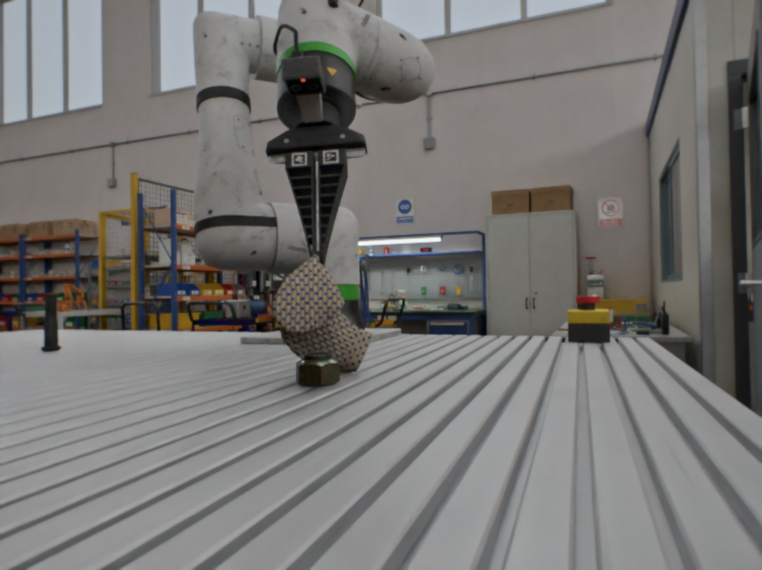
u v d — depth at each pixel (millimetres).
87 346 1006
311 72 576
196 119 7733
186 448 325
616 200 5613
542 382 536
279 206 999
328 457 303
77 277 7954
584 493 276
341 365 616
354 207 6768
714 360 2689
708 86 2711
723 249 2681
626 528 208
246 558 189
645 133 5521
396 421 392
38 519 231
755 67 2102
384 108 6624
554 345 884
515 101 6022
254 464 293
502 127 6075
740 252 2643
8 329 4908
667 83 3895
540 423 421
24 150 9127
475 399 457
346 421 387
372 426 371
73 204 8670
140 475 284
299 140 647
